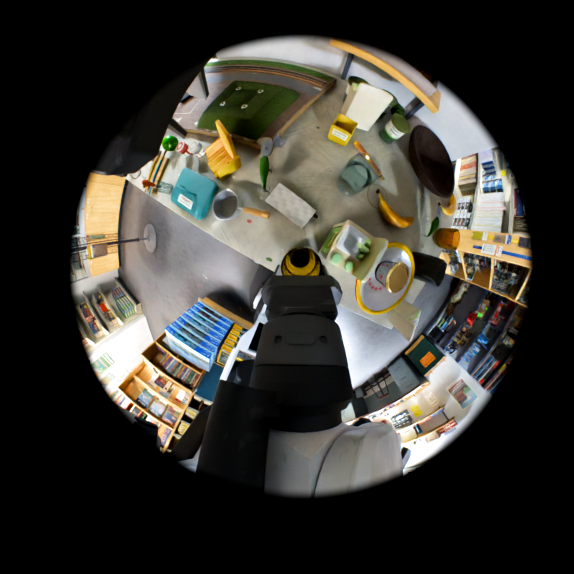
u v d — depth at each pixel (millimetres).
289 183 238
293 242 278
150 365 641
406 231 277
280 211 242
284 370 56
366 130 186
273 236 272
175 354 1189
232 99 106
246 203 246
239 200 227
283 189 228
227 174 213
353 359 1647
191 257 1042
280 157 217
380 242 166
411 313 264
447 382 748
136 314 1117
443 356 998
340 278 309
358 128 188
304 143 207
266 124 162
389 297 307
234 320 1149
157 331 1430
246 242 272
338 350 75
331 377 54
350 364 1696
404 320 265
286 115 160
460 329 973
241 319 1252
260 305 480
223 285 1151
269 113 144
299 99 141
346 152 215
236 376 245
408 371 1387
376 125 179
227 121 136
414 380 1160
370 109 116
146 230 848
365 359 1690
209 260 1065
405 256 257
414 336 1668
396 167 221
